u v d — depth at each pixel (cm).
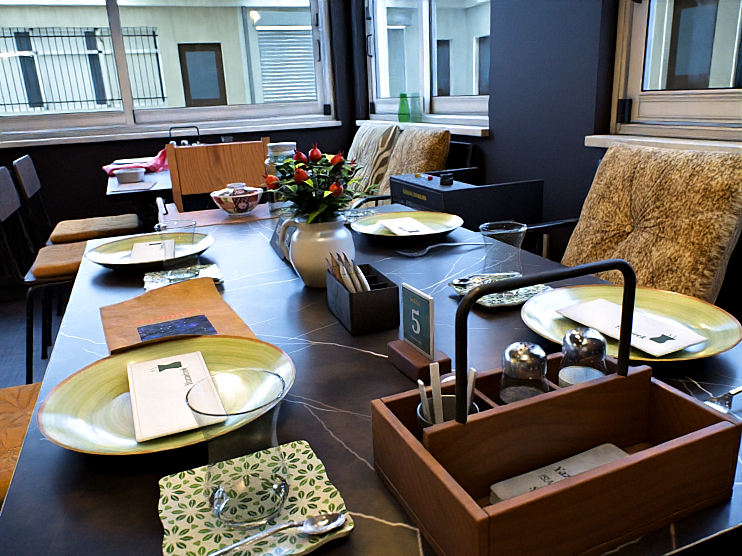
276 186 88.0
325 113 375.8
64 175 326.1
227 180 190.0
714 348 60.2
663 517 38.3
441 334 70.6
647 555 36.3
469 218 184.3
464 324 36.3
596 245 150.9
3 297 330.0
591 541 35.7
